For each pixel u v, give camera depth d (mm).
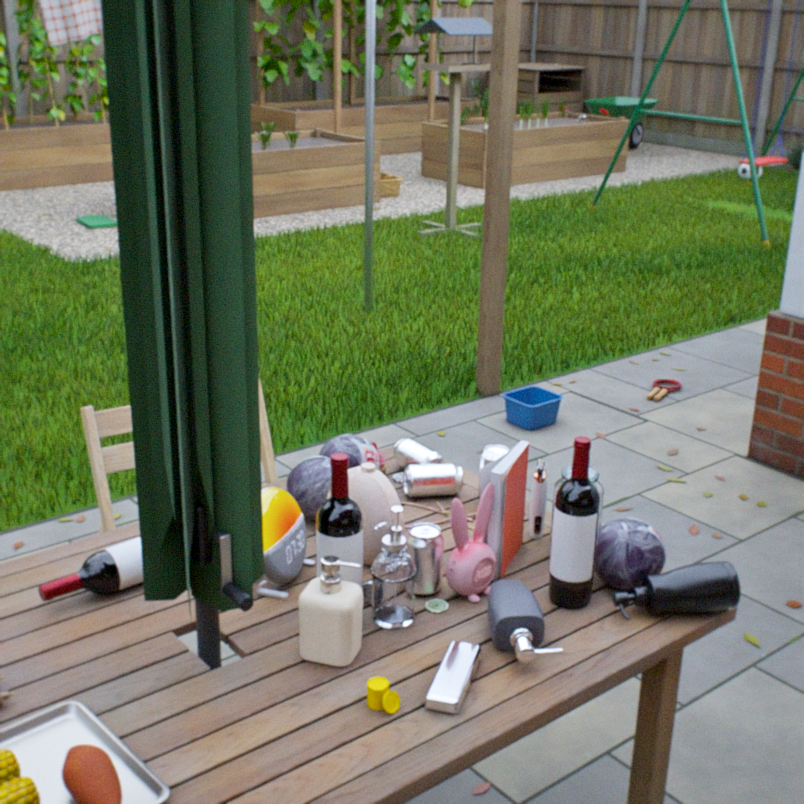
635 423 4653
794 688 2895
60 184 9756
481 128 10573
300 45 11648
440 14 13375
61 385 4951
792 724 2751
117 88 1406
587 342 5679
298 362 5284
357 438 2245
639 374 5249
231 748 1498
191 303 1484
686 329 5960
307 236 7859
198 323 1496
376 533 1934
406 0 12502
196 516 1610
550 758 2611
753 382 5174
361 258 7227
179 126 1402
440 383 5076
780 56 11766
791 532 3736
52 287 6464
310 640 1677
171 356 1537
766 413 4223
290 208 8751
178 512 1617
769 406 4206
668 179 10569
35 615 1803
